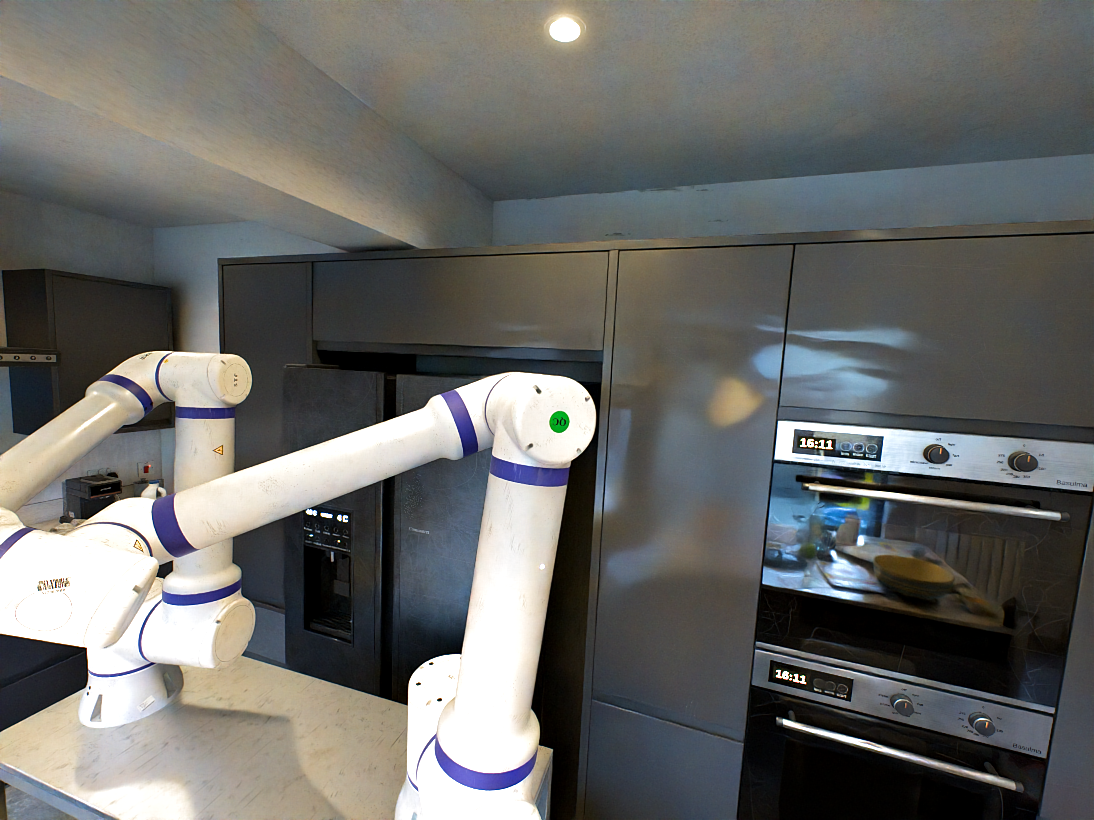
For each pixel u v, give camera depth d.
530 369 2.043
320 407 1.489
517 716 0.680
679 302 1.227
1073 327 0.968
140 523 0.612
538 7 0.915
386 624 1.527
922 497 1.037
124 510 0.629
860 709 1.160
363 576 1.486
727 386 1.204
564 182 1.789
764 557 1.208
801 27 0.935
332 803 0.940
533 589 0.664
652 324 1.255
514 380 0.694
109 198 2.251
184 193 1.125
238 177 1.004
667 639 1.311
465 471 1.328
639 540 1.315
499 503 0.659
